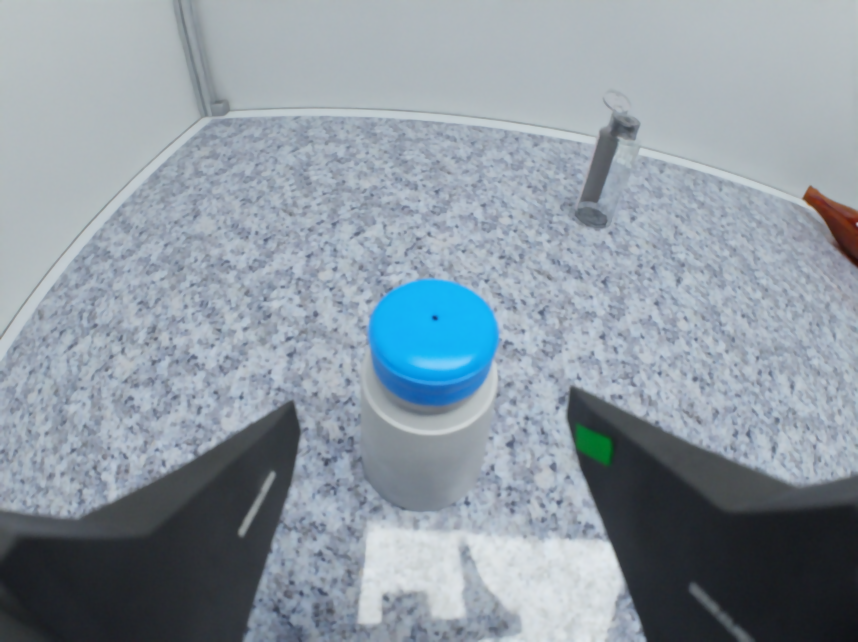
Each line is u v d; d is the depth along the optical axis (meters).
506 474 0.192
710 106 0.371
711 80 0.346
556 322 0.255
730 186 0.400
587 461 0.084
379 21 0.379
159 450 0.191
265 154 0.394
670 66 0.351
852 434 0.189
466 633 0.143
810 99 0.309
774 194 0.407
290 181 0.357
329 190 0.346
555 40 0.365
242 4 0.367
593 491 0.082
